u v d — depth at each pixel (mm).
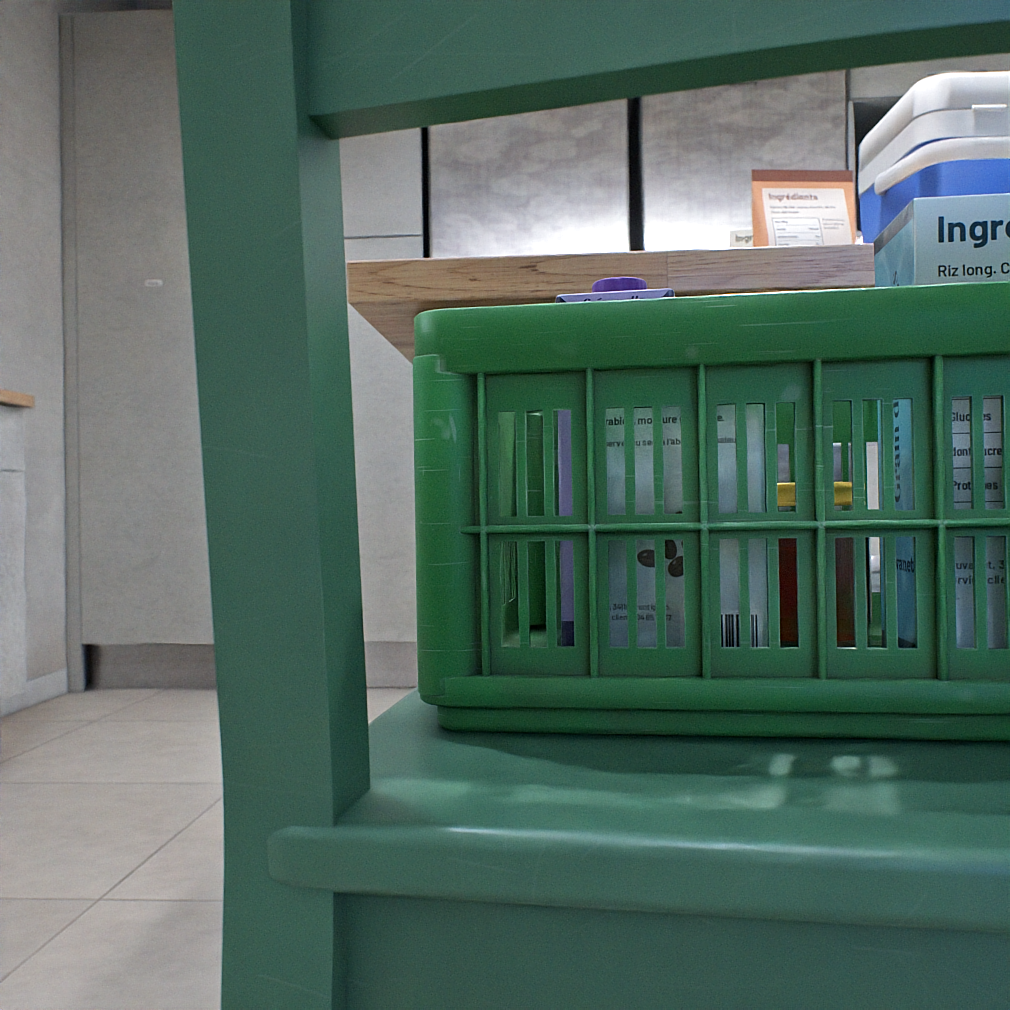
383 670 3072
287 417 274
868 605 542
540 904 271
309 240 273
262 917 285
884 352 362
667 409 410
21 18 2881
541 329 382
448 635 387
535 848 270
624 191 2876
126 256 3068
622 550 414
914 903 251
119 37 3074
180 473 3052
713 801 296
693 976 272
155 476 3058
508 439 599
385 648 3072
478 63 258
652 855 264
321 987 280
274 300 271
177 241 3058
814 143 2841
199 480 3048
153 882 1461
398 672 3068
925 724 366
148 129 3066
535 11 254
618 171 2878
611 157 2879
